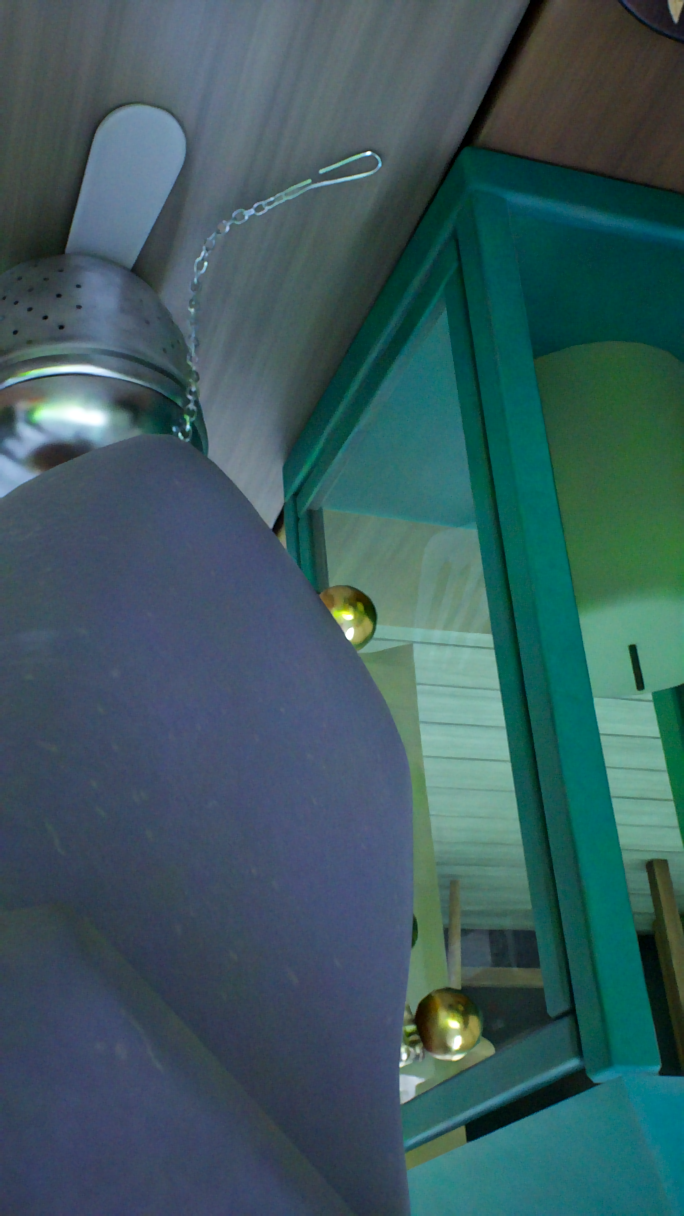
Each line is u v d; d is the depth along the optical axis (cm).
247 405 34.1
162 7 24.6
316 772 5.9
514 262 26.3
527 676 22.6
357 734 6.5
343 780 6.1
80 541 5.3
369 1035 5.3
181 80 25.9
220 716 5.3
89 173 27.1
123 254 28.9
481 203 26.8
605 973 19.9
